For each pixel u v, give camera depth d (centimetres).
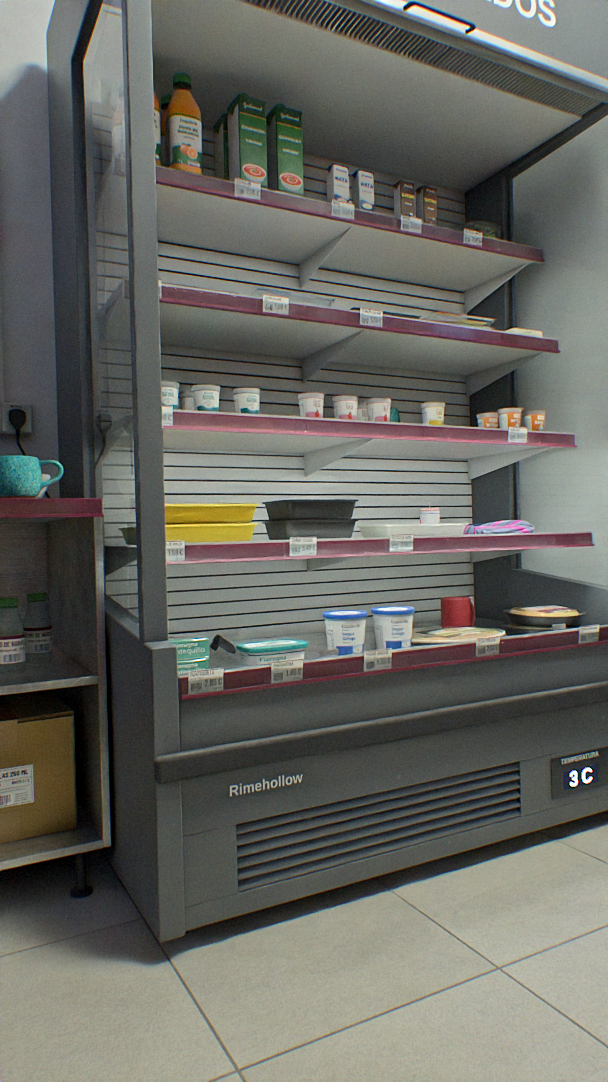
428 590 229.7
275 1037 103.1
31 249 194.1
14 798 144.1
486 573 232.8
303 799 134.6
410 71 173.5
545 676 162.4
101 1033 104.9
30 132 194.0
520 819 159.4
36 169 194.7
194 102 163.8
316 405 166.8
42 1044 102.9
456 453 220.1
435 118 193.5
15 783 144.1
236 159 169.9
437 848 148.8
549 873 150.0
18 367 192.5
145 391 124.4
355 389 217.4
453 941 126.1
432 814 149.0
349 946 125.3
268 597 203.9
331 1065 97.4
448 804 150.3
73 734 149.7
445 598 204.6
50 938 130.3
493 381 226.2
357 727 137.1
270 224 181.2
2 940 130.1
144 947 126.7
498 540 180.3
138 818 130.1
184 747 123.6
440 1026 104.5
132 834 134.1
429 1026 104.6
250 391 158.9
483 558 232.1
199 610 194.5
